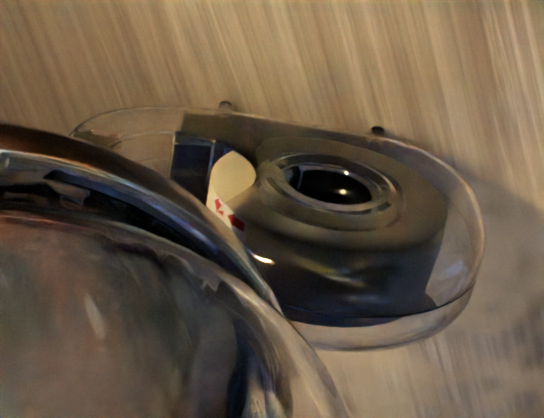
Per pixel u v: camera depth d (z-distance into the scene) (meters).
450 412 0.324
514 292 0.304
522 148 0.283
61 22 0.272
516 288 0.303
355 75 0.276
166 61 0.276
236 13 0.270
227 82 0.278
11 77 0.280
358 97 0.279
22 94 0.282
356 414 0.326
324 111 0.281
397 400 0.323
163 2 0.269
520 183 0.288
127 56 0.276
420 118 0.281
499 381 0.318
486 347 0.313
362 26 0.270
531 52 0.271
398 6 0.267
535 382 0.318
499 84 0.275
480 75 0.274
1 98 0.283
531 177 0.287
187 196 0.124
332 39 0.272
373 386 0.320
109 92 0.281
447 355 0.315
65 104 0.283
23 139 0.114
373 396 0.322
